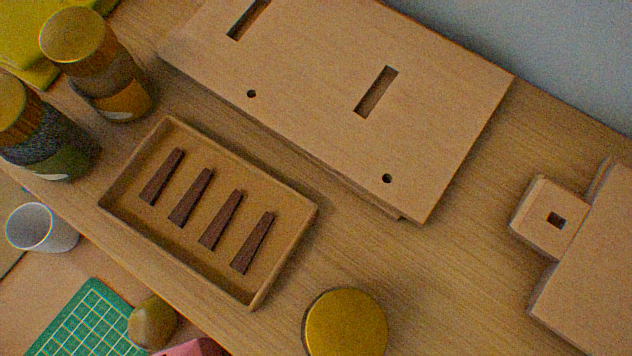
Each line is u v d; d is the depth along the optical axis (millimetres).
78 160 286
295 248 280
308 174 301
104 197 284
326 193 297
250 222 288
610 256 262
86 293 829
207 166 301
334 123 293
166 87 324
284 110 296
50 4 325
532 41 286
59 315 818
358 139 289
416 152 285
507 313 271
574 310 253
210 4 324
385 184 279
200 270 279
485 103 294
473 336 268
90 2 327
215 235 280
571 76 290
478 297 274
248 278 278
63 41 248
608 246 264
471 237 285
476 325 269
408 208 274
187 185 297
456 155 284
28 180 306
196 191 289
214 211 291
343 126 292
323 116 294
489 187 295
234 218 289
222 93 302
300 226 287
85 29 250
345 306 201
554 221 278
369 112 304
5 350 805
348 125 292
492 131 307
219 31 317
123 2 348
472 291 275
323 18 317
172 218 284
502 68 322
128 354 795
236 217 290
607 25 245
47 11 323
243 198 293
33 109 244
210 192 295
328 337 197
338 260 283
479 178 297
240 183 297
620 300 254
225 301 278
